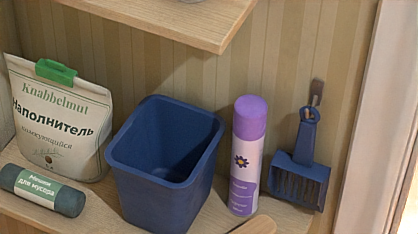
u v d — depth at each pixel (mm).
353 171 1367
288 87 1335
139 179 1357
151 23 1146
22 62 1446
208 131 1444
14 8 1510
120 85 1515
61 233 1468
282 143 1423
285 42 1279
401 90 1223
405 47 1172
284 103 1361
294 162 1393
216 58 1365
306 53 1274
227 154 1504
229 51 1342
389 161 1318
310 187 1434
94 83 1544
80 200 1471
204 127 1443
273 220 1427
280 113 1380
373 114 1274
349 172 1373
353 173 1370
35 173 1498
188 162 1513
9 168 1502
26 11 1500
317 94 1313
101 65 1503
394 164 1317
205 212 1491
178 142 1494
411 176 1394
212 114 1423
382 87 1235
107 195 1518
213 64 1377
